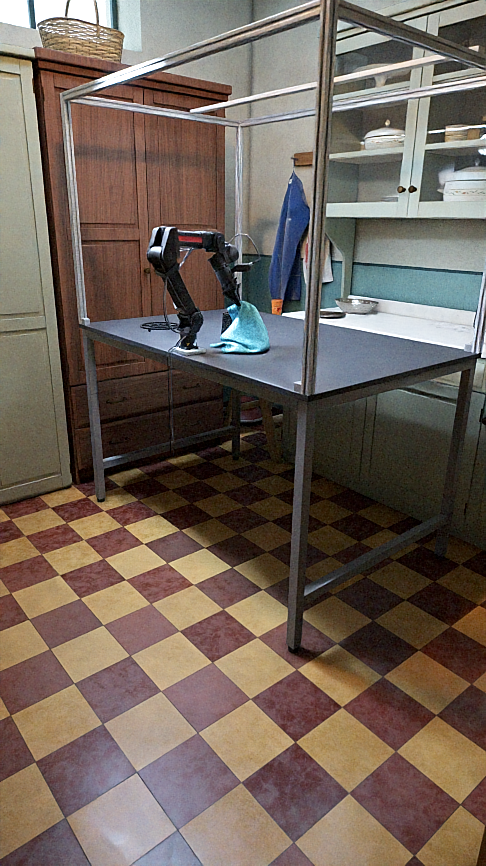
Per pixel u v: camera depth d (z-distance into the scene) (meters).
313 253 1.473
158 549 2.524
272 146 3.653
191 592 2.236
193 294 3.243
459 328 2.745
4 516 2.780
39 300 2.707
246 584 2.292
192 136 2.973
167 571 2.368
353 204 2.852
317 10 1.312
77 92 2.213
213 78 3.507
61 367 2.942
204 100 2.957
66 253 2.720
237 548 2.543
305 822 1.386
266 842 1.339
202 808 1.414
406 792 1.463
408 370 1.898
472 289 2.820
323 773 1.510
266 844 1.335
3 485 2.843
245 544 2.576
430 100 2.438
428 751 1.578
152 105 2.789
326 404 1.676
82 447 3.053
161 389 3.274
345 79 2.032
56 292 2.792
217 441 3.725
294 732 1.629
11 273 2.589
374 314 3.156
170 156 2.925
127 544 2.559
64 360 2.892
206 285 3.283
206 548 2.539
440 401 2.509
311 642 1.981
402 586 2.296
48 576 2.320
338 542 2.606
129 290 2.984
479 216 2.376
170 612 2.120
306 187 3.506
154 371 3.215
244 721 1.663
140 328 2.550
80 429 3.020
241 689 1.777
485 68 1.748
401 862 1.302
